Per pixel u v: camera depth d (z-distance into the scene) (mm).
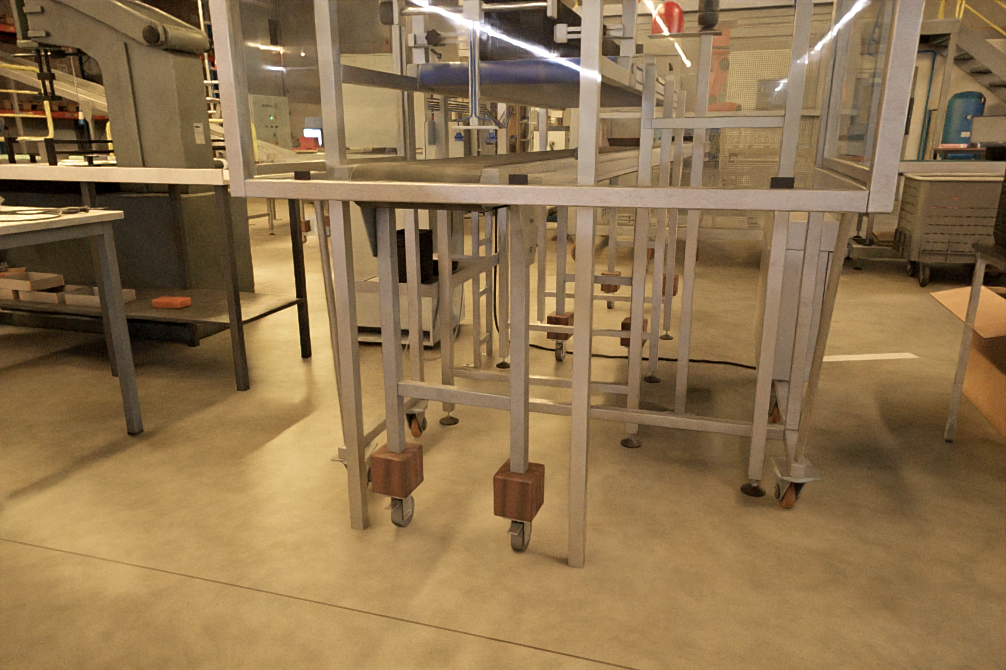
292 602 1775
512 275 1756
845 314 4559
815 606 1756
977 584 1846
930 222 5185
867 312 4607
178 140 3869
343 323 1925
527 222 1699
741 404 3054
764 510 2198
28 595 1815
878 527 2106
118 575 1891
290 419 2910
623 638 1644
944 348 3837
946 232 5172
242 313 3311
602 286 4639
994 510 2203
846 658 1585
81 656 1603
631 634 1657
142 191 4006
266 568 1914
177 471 2467
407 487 2005
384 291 1897
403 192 1494
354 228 3717
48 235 2344
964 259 5184
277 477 2419
